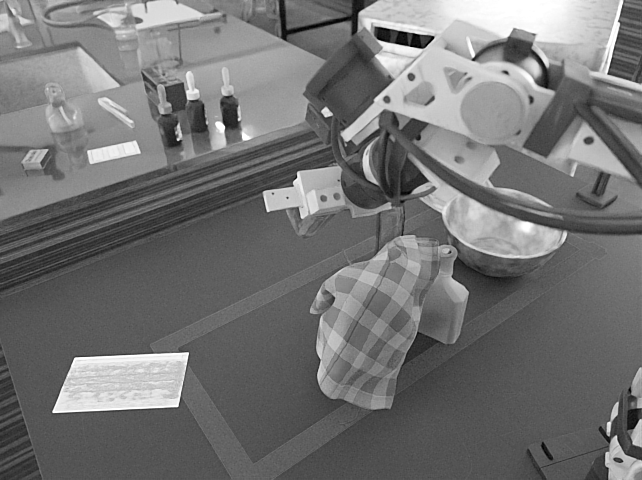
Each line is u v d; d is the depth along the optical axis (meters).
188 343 0.823
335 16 4.885
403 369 0.776
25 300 0.904
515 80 0.343
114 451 0.682
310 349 0.809
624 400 0.516
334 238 1.026
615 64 2.952
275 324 0.851
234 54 1.546
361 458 0.668
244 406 0.731
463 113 0.364
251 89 1.337
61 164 1.052
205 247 1.011
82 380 0.767
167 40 1.659
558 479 0.632
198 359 0.797
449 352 0.800
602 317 0.851
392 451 0.675
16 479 1.248
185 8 1.930
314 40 4.431
